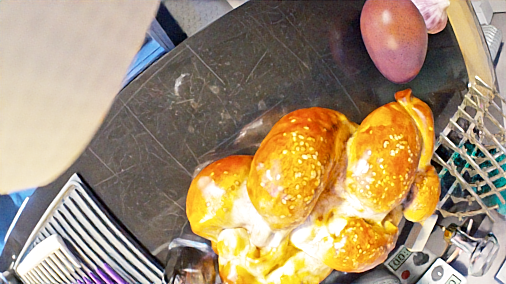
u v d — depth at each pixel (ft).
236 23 0.538
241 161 0.512
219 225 0.495
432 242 0.814
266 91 0.580
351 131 0.528
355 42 0.590
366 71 0.610
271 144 0.431
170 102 0.551
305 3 0.551
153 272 0.610
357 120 0.632
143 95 0.537
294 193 0.394
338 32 0.578
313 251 0.488
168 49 2.833
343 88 0.609
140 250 0.593
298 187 0.393
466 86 0.675
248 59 0.560
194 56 0.539
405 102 0.505
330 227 0.465
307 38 0.570
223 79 0.560
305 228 0.463
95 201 0.552
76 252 0.567
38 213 0.533
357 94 0.618
